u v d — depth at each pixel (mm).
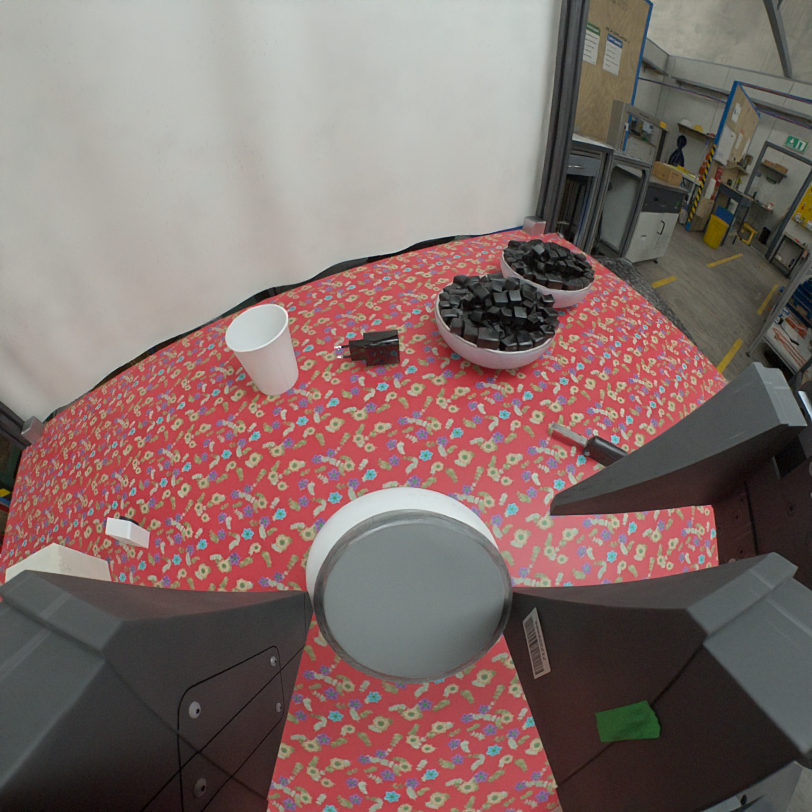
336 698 193
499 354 368
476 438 367
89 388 406
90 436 348
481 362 390
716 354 1473
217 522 297
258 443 360
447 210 608
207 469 335
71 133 158
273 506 314
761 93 1817
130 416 376
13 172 136
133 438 353
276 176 392
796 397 59
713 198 2652
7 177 134
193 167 312
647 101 3552
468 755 153
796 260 2574
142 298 398
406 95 383
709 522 275
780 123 1837
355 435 370
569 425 375
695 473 79
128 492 302
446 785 132
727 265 2488
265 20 190
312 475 338
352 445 362
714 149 1935
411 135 451
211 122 280
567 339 467
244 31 190
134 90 172
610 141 1359
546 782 123
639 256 1844
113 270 333
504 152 527
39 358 296
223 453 350
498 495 325
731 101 1410
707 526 272
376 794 124
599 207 1276
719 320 1712
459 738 166
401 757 153
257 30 196
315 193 462
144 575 240
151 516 288
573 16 264
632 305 534
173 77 194
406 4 241
